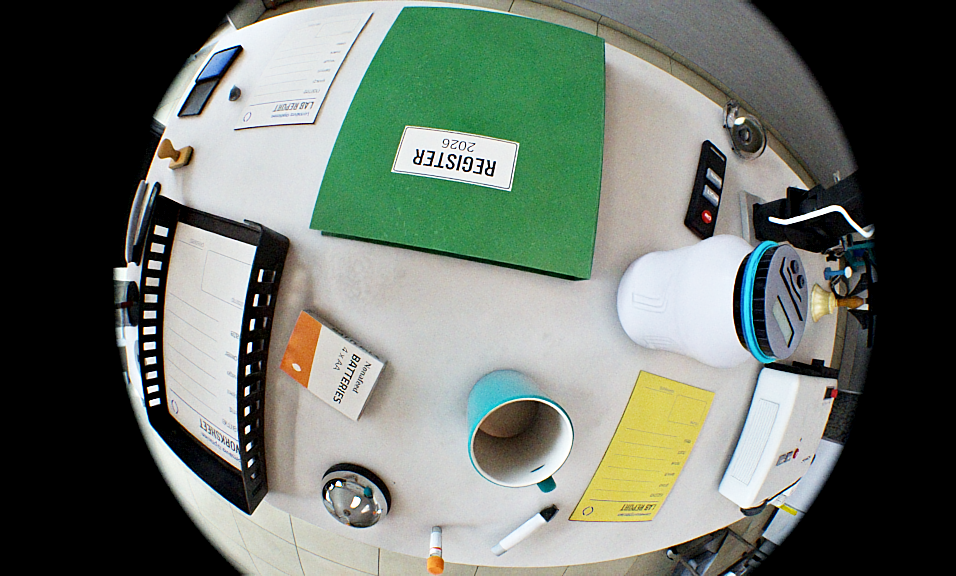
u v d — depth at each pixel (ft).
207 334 0.836
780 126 3.916
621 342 1.060
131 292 0.691
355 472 0.893
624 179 1.080
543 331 1.027
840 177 0.760
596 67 0.949
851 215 0.489
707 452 1.112
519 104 0.914
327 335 0.886
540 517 0.962
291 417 0.911
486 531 0.982
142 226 0.760
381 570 3.158
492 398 0.737
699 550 3.323
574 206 0.917
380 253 0.972
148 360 0.775
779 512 3.885
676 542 1.095
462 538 0.970
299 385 0.922
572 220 0.915
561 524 1.018
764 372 1.081
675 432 1.078
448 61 0.899
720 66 3.517
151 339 0.712
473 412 0.761
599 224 1.061
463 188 0.890
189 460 0.658
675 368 1.088
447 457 0.977
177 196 0.840
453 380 0.989
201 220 0.859
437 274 0.992
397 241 0.868
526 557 0.997
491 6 3.605
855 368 3.829
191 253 0.829
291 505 0.883
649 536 1.071
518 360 1.015
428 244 0.876
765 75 2.935
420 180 0.879
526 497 1.005
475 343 1.000
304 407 0.921
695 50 3.489
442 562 0.740
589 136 0.931
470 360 0.997
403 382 0.969
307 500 0.897
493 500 0.990
